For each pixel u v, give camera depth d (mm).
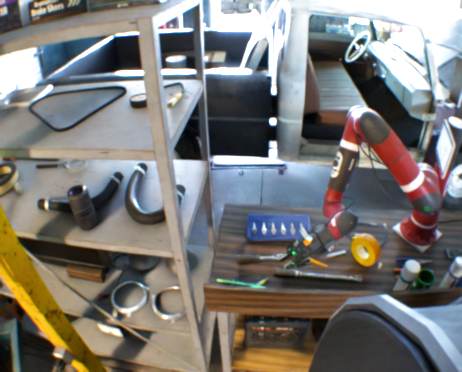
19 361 1381
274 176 3440
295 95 2389
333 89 3055
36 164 1526
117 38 3958
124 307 1518
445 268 1331
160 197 1307
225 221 1632
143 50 693
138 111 1057
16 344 1462
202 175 1422
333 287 1303
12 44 691
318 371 672
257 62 2705
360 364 652
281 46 2963
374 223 1597
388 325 287
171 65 3601
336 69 3548
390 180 3315
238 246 1500
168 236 1136
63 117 1056
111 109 1083
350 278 1319
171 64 3593
